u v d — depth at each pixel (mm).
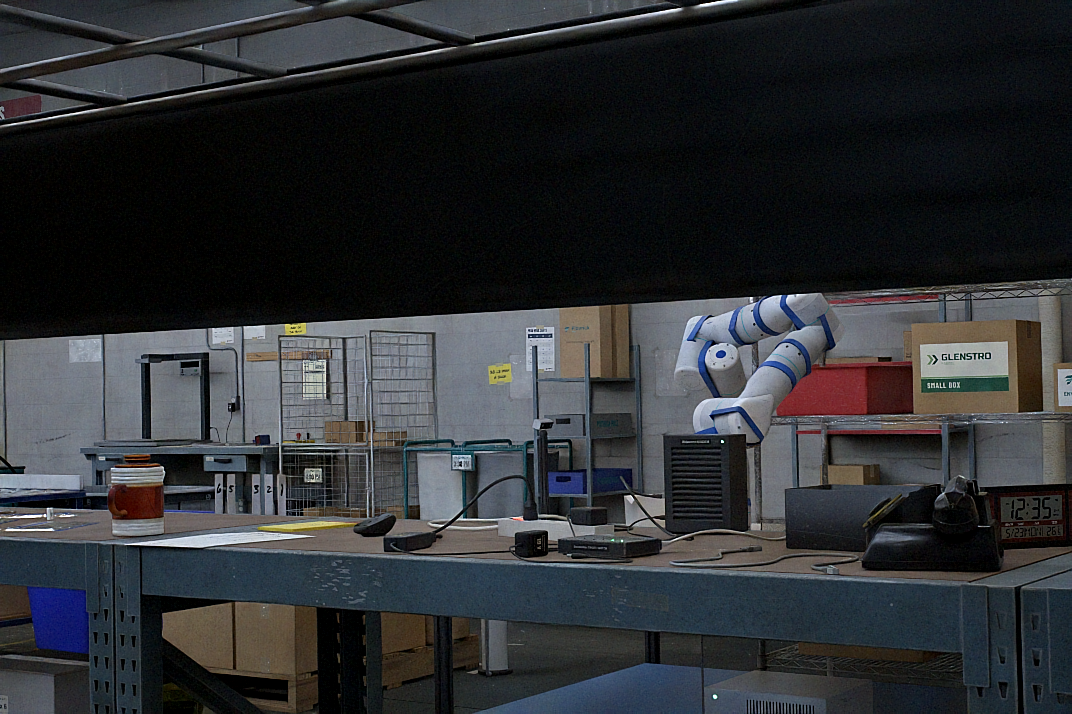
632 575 2746
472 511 10234
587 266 376
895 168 334
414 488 11043
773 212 350
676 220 363
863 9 339
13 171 492
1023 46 320
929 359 5598
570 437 9612
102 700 3480
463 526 3730
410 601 3013
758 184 352
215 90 460
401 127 408
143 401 12236
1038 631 2362
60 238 479
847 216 340
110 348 12756
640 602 2737
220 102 468
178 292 451
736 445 3379
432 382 10966
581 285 377
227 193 441
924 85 331
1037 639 2363
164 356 11975
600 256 374
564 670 7113
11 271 492
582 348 9834
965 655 2419
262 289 434
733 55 356
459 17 10869
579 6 10335
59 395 13088
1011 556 2806
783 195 349
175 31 12112
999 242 322
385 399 11193
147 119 459
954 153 327
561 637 8102
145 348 12534
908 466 9080
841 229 341
